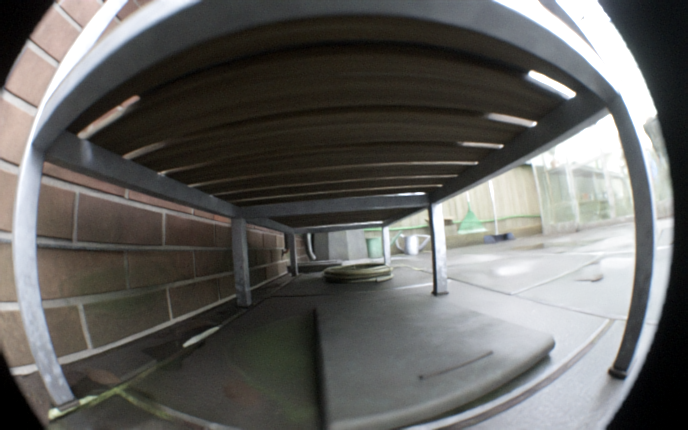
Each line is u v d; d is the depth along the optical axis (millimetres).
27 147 54
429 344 227
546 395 82
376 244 2351
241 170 326
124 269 282
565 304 226
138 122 152
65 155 110
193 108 159
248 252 879
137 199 328
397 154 307
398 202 573
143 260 333
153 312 335
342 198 583
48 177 128
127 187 228
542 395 86
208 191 414
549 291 318
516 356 139
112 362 171
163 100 136
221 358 265
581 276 305
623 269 173
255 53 129
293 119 208
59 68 62
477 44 97
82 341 153
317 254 1959
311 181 418
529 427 62
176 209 454
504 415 92
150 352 238
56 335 107
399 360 203
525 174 2548
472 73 128
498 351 162
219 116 180
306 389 199
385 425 117
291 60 128
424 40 105
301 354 291
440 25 89
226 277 673
